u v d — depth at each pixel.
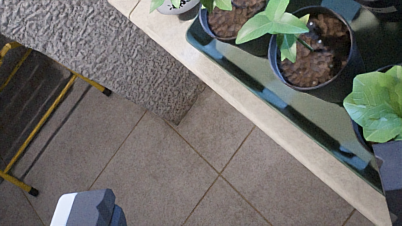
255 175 1.515
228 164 1.572
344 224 1.344
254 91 0.523
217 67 0.600
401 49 0.496
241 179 1.532
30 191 1.891
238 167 1.552
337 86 0.466
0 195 2.007
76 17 1.328
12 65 2.223
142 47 1.494
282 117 0.536
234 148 1.582
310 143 0.510
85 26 1.355
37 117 2.068
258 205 1.476
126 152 1.781
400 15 0.492
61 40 1.332
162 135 1.733
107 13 1.377
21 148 1.861
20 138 2.071
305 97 0.527
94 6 1.346
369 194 0.465
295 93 0.534
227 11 0.546
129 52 1.474
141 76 1.536
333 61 0.464
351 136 0.489
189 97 1.695
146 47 1.503
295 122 0.493
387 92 0.404
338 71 0.458
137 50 1.488
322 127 0.506
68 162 1.896
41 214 1.867
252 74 0.568
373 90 0.407
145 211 1.655
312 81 0.467
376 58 0.505
